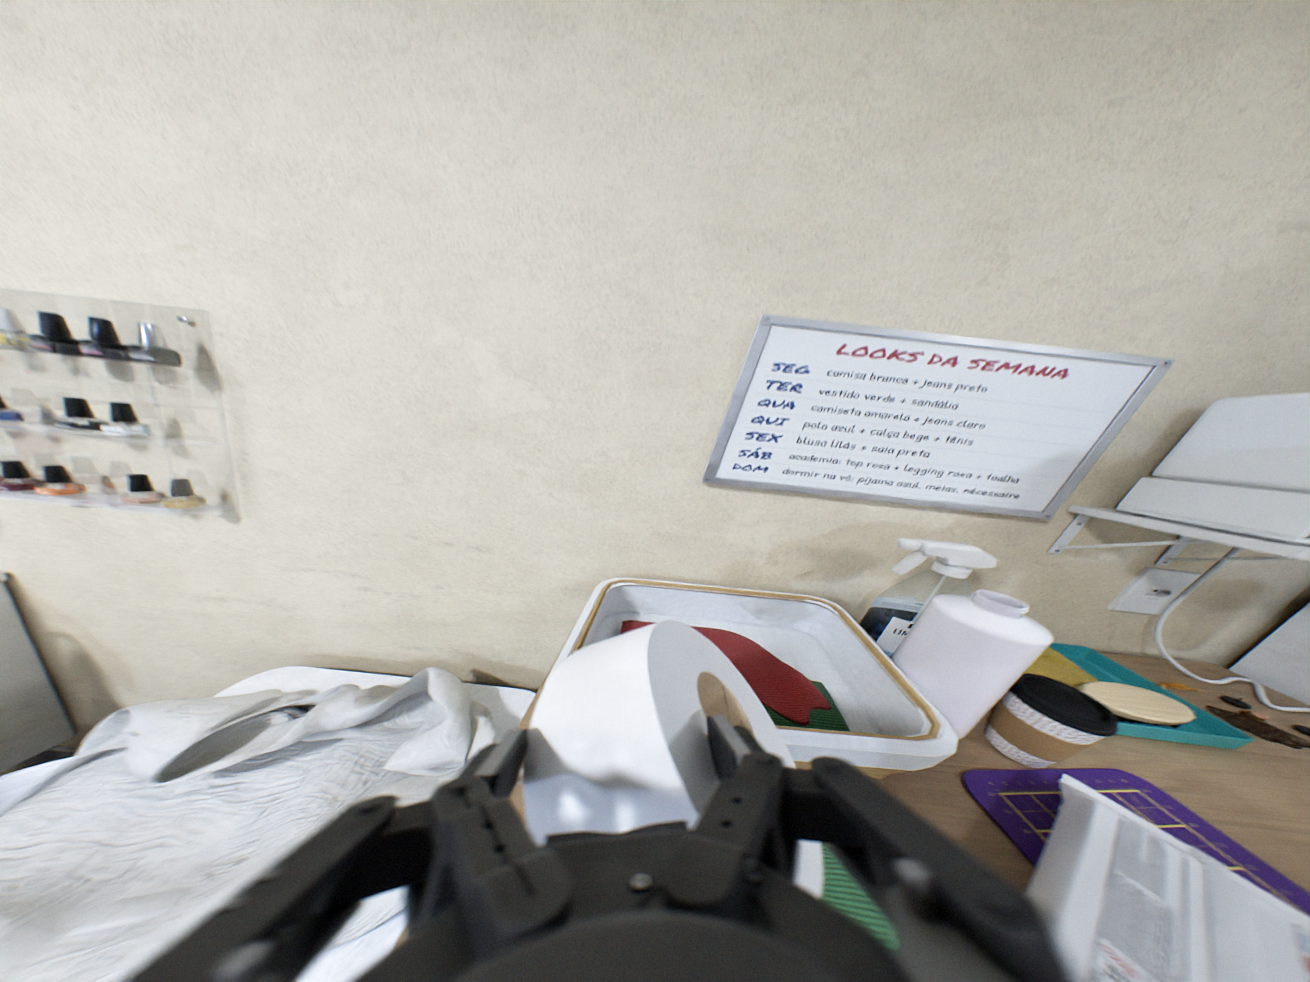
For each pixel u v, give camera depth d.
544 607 0.524
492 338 0.392
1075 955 0.164
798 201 0.338
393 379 0.411
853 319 0.373
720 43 0.301
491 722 0.444
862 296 0.365
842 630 0.417
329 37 0.308
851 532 0.463
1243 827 0.262
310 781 0.373
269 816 0.342
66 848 0.306
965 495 0.428
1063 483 0.419
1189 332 0.367
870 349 0.373
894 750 0.240
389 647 0.563
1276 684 0.464
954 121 0.314
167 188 0.351
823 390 0.389
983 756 0.301
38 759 0.682
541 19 0.299
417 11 0.300
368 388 0.416
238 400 0.426
